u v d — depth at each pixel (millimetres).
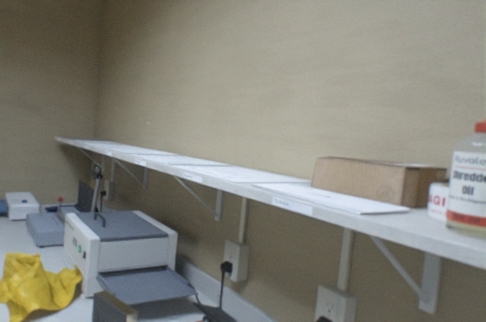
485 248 385
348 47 844
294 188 699
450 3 665
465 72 640
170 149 1578
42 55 2392
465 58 641
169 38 1633
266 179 849
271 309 1017
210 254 1284
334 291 810
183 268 1395
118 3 2250
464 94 640
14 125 2356
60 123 2480
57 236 1636
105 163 2330
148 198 1748
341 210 540
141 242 1231
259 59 1108
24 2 2318
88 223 1325
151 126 1756
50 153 2469
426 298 656
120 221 1385
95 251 1163
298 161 958
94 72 2550
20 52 2333
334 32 879
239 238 1130
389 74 758
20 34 2324
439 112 673
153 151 1508
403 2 739
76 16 2464
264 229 1056
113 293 1041
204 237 1321
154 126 1727
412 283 634
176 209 1508
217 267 1245
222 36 1281
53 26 2406
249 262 1105
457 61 651
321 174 726
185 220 1442
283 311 979
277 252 1008
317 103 913
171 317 1098
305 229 928
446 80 665
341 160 688
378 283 757
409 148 716
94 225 1304
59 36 2428
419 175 603
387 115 757
